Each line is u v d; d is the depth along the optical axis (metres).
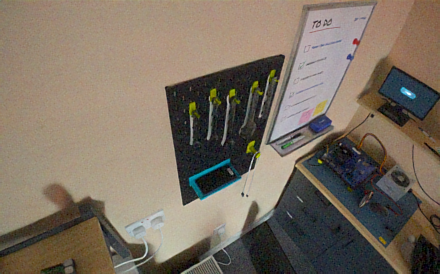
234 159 0.873
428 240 1.000
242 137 0.770
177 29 0.427
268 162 1.121
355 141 1.459
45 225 0.557
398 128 1.031
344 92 1.085
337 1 0.621
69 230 0.538
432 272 0.877
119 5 0.343
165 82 0.491
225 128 0.704
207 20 0.448
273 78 0.649
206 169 0.805
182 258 1.390
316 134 1.001
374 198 1.165
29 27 0.289
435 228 1.033
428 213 1.108
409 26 0.961
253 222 1.760
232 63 0.562
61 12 0.303
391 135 1.242
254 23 0.517
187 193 0.843
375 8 0.756
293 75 0.723
